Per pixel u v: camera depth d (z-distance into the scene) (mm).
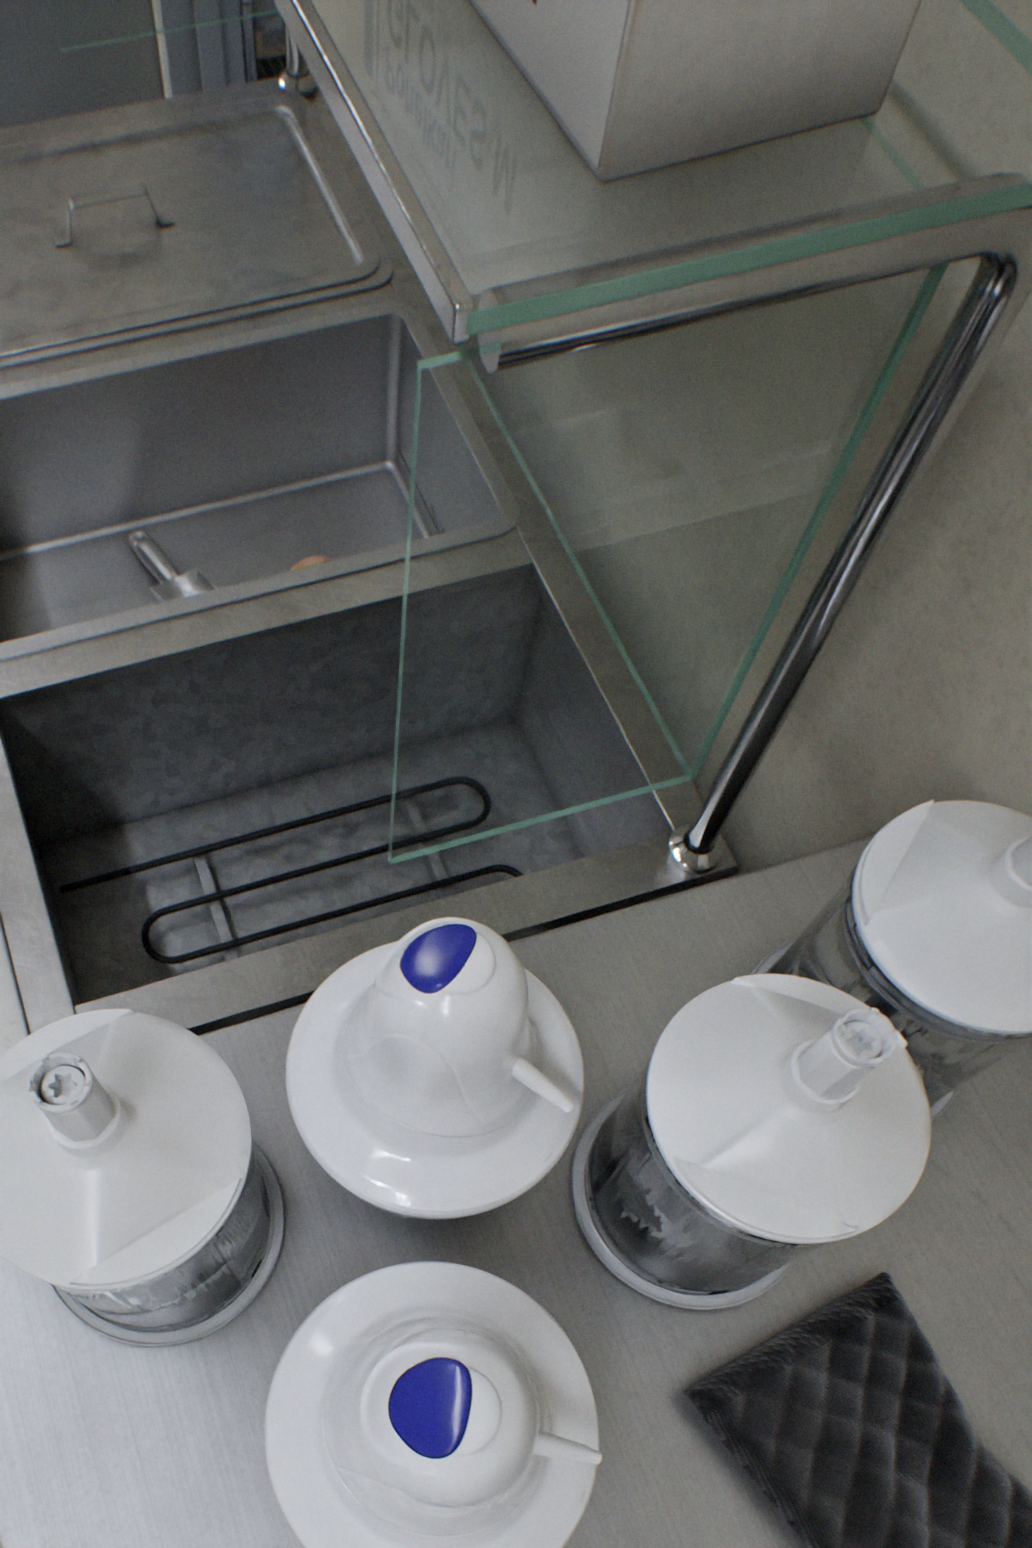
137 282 998
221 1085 421
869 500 502
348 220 1024
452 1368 321
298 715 977
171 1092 409
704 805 735
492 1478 319
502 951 374
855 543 521
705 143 359
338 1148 447
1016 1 465
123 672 850
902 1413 492
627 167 356
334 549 1089
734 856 916
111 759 949
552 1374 413
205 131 1075
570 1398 412
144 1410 513
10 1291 532
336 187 1040
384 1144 441
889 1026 362
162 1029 429
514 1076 419
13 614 1055
